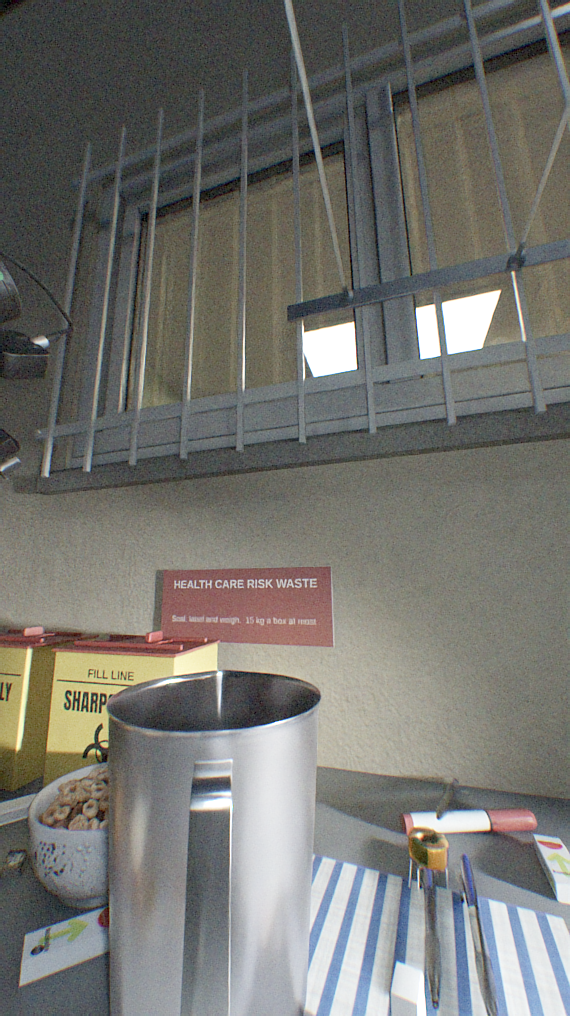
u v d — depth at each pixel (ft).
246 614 1.967
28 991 0.742
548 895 0.971
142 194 3.105
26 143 3.666
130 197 3.148
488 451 1.768
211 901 0.488
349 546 1.889
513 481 1.709
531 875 1.042
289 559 1.976
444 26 2.175
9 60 4.163
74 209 3.186
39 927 0.889
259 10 2.935
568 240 1.658
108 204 3.120
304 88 1.111
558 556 1.598
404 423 1.909
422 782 1.560
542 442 1.702
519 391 1.819
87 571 2.384
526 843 1.174
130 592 2.250
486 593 1.657
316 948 0.829
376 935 0.859
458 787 1.516
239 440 2.029
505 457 1.739
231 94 2.838
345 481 1.961
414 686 1.676
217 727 1.020
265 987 0.596
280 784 0.651
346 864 1.087
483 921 0.890
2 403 2.982
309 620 1.857
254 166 2.797
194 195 2.516
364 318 1.933
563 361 1.779
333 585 1.877
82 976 0.774
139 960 0.592
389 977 0.763
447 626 1.681
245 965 0.585
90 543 2.420
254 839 0.615
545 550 1.617
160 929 0.585
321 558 1.923
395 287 1.883
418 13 2.417
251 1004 0.582
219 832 0.519
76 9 3.904
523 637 1.582
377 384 2.124
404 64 2.425
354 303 1.939
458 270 1.795
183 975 0.456
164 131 3.007
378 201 2.282
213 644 1.708
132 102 3.230
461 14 2.154
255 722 1.013
